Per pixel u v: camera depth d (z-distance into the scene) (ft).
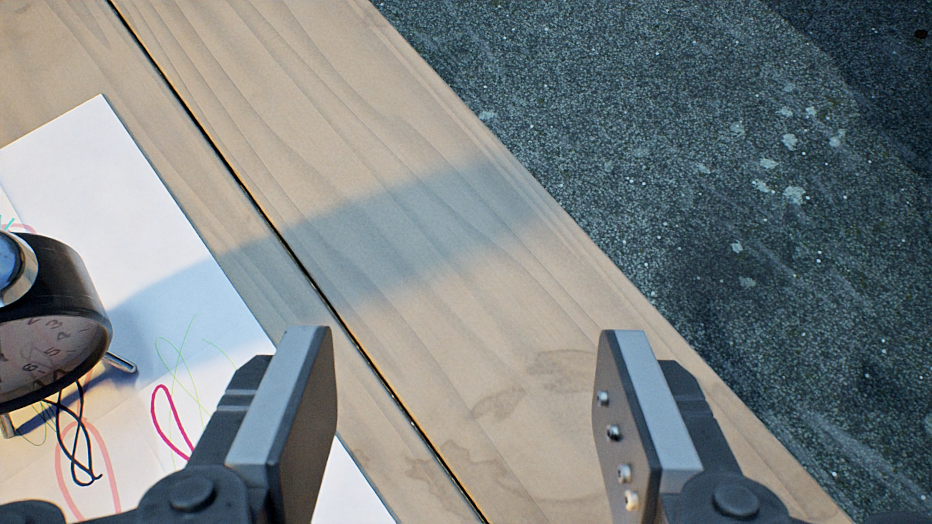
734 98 4.494
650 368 0.356
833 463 3.568
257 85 1.564
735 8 4.797
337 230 1.413
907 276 3.976
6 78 1.587
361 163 1.476
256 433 0.307
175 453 1.237
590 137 4.393
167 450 1.239
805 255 4.040
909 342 3.819
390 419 1.258
